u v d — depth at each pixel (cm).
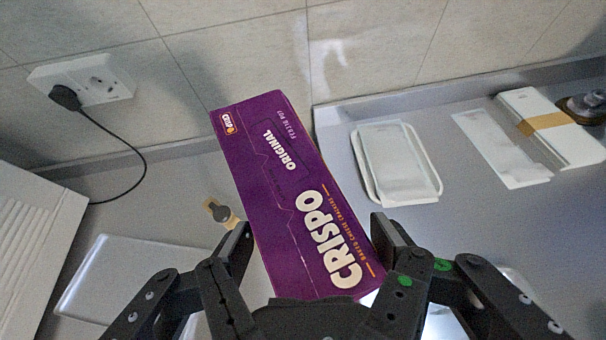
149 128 62.3
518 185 51.4
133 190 66.6
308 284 11.4
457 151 58.1
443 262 9.1
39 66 44.6
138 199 64.7
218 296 7.4
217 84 53.5
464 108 65.4
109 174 71.1
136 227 59.9
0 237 44.1
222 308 7.0
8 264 44.8
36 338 48.5
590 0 48.6
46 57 43.3
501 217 48.3
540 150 55.5
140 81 50.2
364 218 51.8
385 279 7.4
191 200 62.3
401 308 6.3
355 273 11.5
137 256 55.2
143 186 66.9
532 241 45.2
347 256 11.9
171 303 9.2
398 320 6.0
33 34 39.9
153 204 63.1
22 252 47.2
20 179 49.1
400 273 7.7
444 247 46.5
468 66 59.3
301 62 51.7
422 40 51.2
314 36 47.0
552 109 58.2
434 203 51.7
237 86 54.8
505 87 64.2
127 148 67.9
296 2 41.3
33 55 42.7
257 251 52.7
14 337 43.8
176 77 50.6
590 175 50.7
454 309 8.8
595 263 42.0
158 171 69.3
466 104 66.1
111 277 53.2
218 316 6.7
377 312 6.3
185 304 9.4
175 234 57.5
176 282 9.3
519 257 44.0
